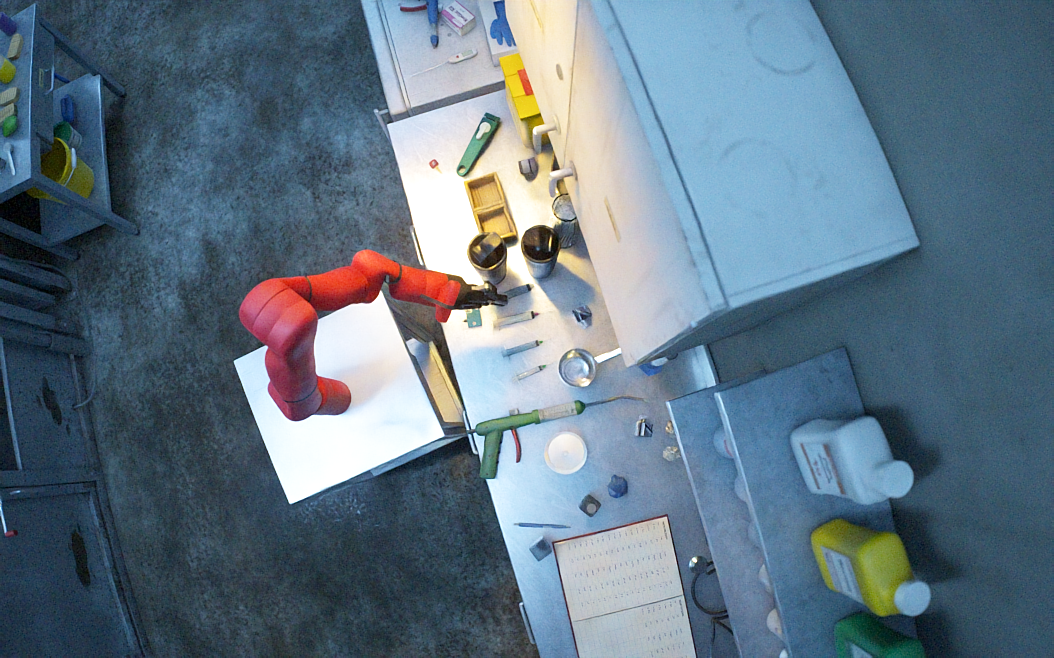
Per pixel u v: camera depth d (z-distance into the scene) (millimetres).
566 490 1539
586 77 812
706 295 609
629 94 648
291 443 1610
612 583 1483
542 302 1617
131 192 2706
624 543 1498
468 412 1581
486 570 2372
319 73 2750
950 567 661
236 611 2381
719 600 1474
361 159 2668
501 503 1541
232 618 2376
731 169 625
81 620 2032
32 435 2136
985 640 587
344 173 2661
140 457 2503
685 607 1464
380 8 1857
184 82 2787
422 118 1716
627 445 1550
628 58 653
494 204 1613
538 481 1546
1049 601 465
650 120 640
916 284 633
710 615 1469
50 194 2072
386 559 2395
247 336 2566
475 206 1661
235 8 2842
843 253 605
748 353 1246
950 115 497
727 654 1449
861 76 616
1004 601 547
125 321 2605
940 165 536
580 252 1634
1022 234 447
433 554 2391
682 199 625
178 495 2470
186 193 2688
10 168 1910
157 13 2871
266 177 2678
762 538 800
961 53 453
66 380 2463
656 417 1557
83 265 2661
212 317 2587
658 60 648
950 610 668
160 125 2755
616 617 1469
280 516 2440
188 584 2406
